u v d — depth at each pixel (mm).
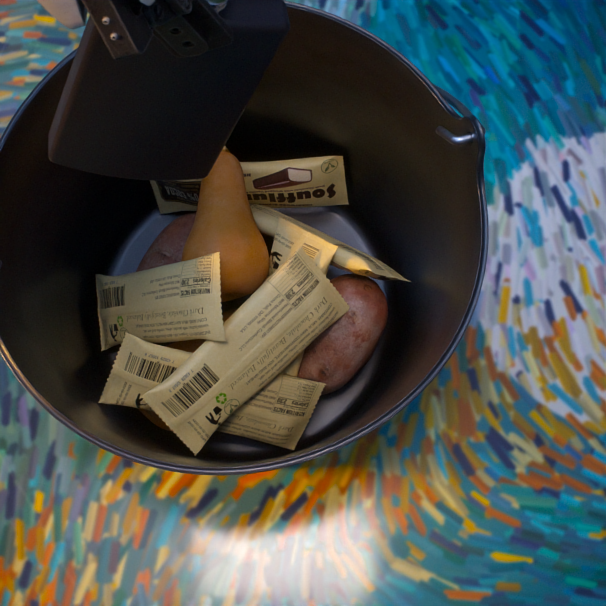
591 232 954
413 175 826
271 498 890
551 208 960
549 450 901
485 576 872
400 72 763
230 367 805
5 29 1011
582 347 925
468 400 913
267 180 898
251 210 887
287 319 814
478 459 899
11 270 762
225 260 819
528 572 872
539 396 913
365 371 915
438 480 894
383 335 923
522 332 929
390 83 781
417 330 839
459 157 750
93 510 886
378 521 884
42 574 870
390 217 897
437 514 886
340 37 773
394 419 908
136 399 818
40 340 778
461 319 703
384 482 893
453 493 891
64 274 861
